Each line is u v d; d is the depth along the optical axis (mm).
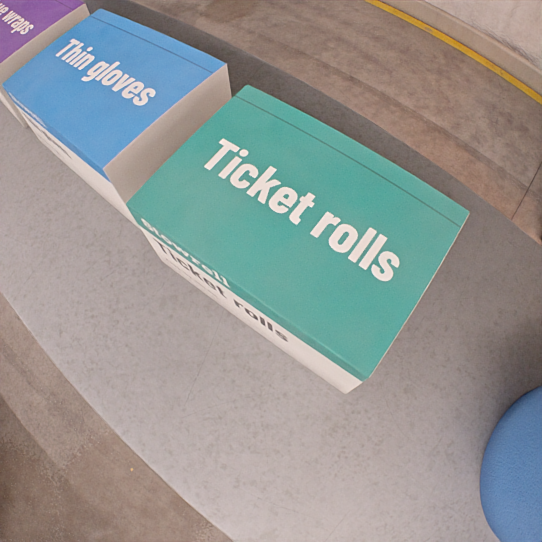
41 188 491
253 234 327
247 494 367
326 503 362
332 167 347
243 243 324
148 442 385
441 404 392
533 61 2201
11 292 442
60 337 423
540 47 2087
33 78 407
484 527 343
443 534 344
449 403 392
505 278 436
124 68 400
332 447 381
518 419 340
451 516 351
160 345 419
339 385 378
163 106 376
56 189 490
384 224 328
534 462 274
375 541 346
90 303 436
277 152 353
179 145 426
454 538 342
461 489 360
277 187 341
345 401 397
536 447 280
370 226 327
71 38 430
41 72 410
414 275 312
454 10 2329
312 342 306
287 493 367
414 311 426
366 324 300
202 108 415
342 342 296
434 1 2377
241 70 550
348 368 302
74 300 438
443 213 330
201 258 321
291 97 529
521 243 451
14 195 490
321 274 314
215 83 404
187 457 380
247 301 334
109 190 412
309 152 353
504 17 2108
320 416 392
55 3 466
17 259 457
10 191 493
